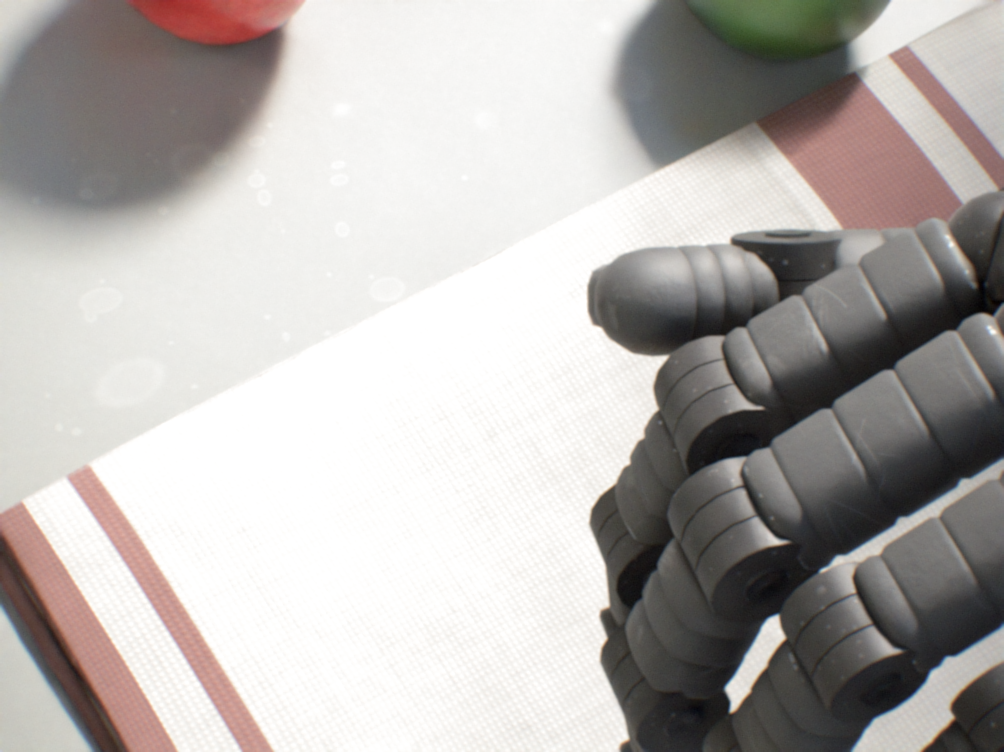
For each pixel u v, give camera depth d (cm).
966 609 30.3
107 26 58.4
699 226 55.7
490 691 51.1
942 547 30.4
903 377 31.4
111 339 54.9
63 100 57.5
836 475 31.2
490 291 54.8
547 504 52.9
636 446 33.9
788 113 57.1
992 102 57.4
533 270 55.1
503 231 56.4
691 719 33.1
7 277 55.5
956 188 56.4
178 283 55.6
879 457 31.1
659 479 33.4
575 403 53.8
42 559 51.9
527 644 51.5
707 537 31.6
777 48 56.4
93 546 52.0
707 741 32.6
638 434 53.7
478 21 58.9
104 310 55.2
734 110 58.0
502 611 51.8
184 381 54.5
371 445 53.1
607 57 58.5
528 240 55.4
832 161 56.6
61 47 58.1
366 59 58.3
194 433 53.1
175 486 52.5
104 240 56.0
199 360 54.7
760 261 34.1
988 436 31.1
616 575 33.9
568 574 52.2
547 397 53.8
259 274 55.7
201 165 56.9
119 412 54.1
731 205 56.0
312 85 57.9
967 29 58.4
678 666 32.5
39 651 51.7
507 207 56.7
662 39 58.8
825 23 55.8
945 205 56.2
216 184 56.7
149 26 58.5
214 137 57.2
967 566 30.3
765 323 33.0
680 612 32.1
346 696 50.9
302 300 55.5
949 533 30.5
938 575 30.3
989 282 32.0
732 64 58.6
